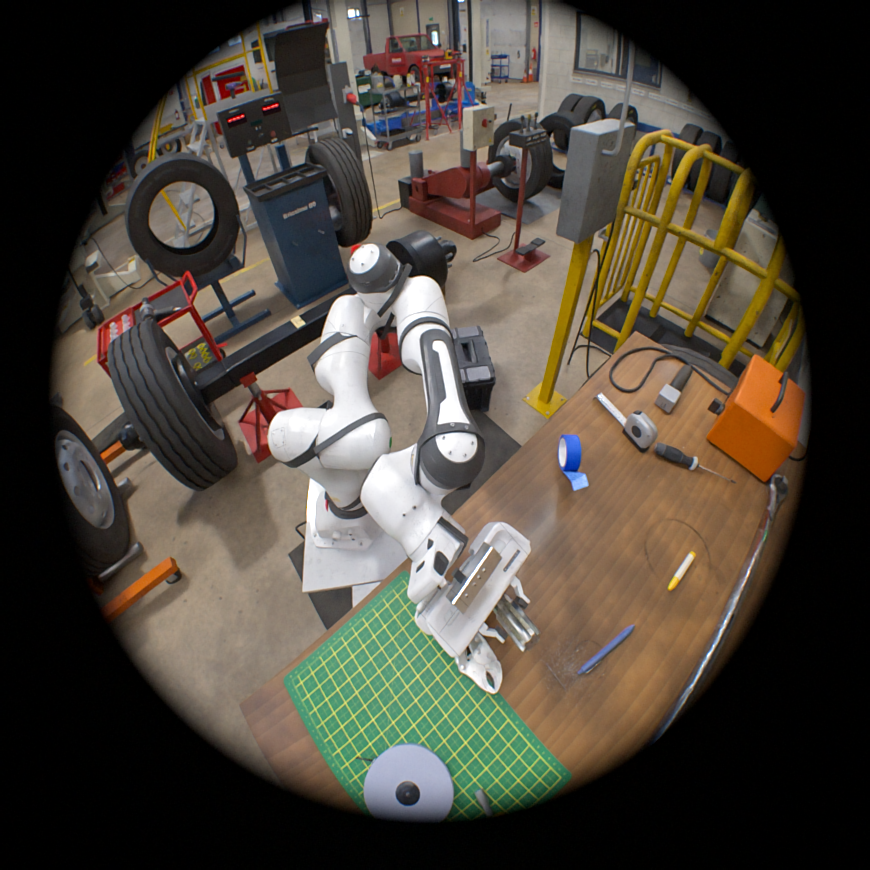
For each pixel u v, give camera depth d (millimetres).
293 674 566
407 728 509
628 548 665
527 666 557
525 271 2977
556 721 499
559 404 2041
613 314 2542
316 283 2915
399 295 676
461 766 469
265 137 2340
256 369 1786
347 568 835
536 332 2476
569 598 620
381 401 2171
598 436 838
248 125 2218
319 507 860
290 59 2311
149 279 3635
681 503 710
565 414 888
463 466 458
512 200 3924
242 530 1691
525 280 2909
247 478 1884
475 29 6416
